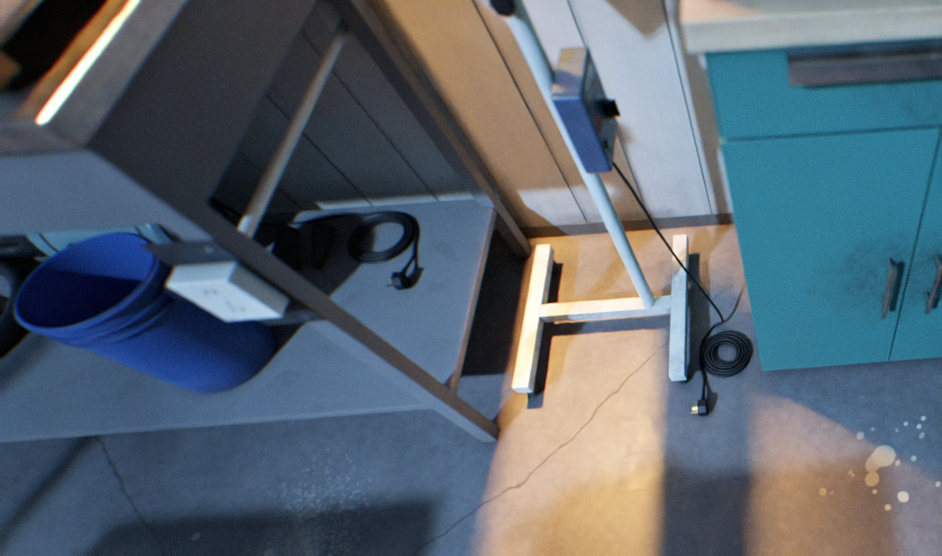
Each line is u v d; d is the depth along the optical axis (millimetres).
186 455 1371
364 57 1167
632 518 1288
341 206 1506
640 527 1279
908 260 1031
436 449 1370
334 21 1064
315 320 892
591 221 1628
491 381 1453
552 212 1586
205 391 1202
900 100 735
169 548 1270
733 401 1419
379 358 1008
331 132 1312
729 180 830
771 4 625
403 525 1287
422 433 1390
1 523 1301
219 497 1323
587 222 1634
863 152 805
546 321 1467
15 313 987
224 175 1391
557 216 1601
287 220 1441
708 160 1471
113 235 1065
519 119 1322
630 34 1170
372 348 989
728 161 800
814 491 1312
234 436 1392
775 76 691
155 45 661
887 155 813
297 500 1317
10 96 569
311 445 1379
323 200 1483
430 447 1373
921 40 666
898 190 876
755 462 1345
